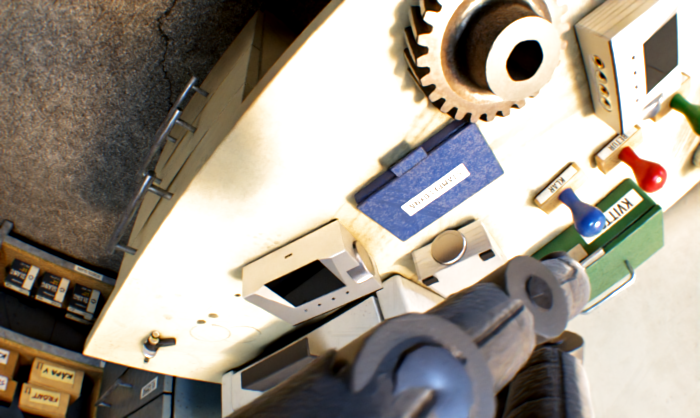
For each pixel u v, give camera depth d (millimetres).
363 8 172
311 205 268
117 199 1077
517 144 268
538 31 149
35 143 844
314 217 278
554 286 62
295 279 275
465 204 309
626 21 165
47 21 632
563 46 185
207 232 265
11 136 798
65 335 1262
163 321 347
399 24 182
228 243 279
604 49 180
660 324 402
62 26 656
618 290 366
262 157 227
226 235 272
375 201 256
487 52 155
